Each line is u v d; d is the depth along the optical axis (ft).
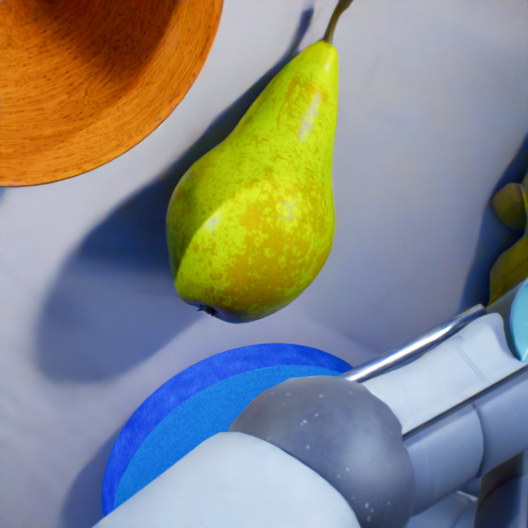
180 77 1.171
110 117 1.204
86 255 1.397
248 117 1.327
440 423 0.430
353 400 0.422
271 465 0.397
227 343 1.509
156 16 1.209
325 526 0.386
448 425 0.432
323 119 1.320
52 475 1.505
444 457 0.431
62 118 1.215
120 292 1.431
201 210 1.261
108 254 1.405
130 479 1.473
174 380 1.494
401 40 1.414
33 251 1.373
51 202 1.355
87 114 1.214
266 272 1.258
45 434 1.477
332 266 1.512
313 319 1.536
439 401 0.441
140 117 1.183
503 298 0.481
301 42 1.374
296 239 1.258
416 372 0.448
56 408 1.467
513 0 1.440
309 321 1.535
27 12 1.231
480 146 1.511
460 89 1.468
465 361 0.455
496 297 1.566
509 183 1.518
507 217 1.542
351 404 0.419
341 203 1.479
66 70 1.235
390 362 0.465
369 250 1.521
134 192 1.384
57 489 1.516
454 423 0.433
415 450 0.425
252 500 0.383
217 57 1.349
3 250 1.360
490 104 1.490
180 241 1.277
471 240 1.566
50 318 1.415
